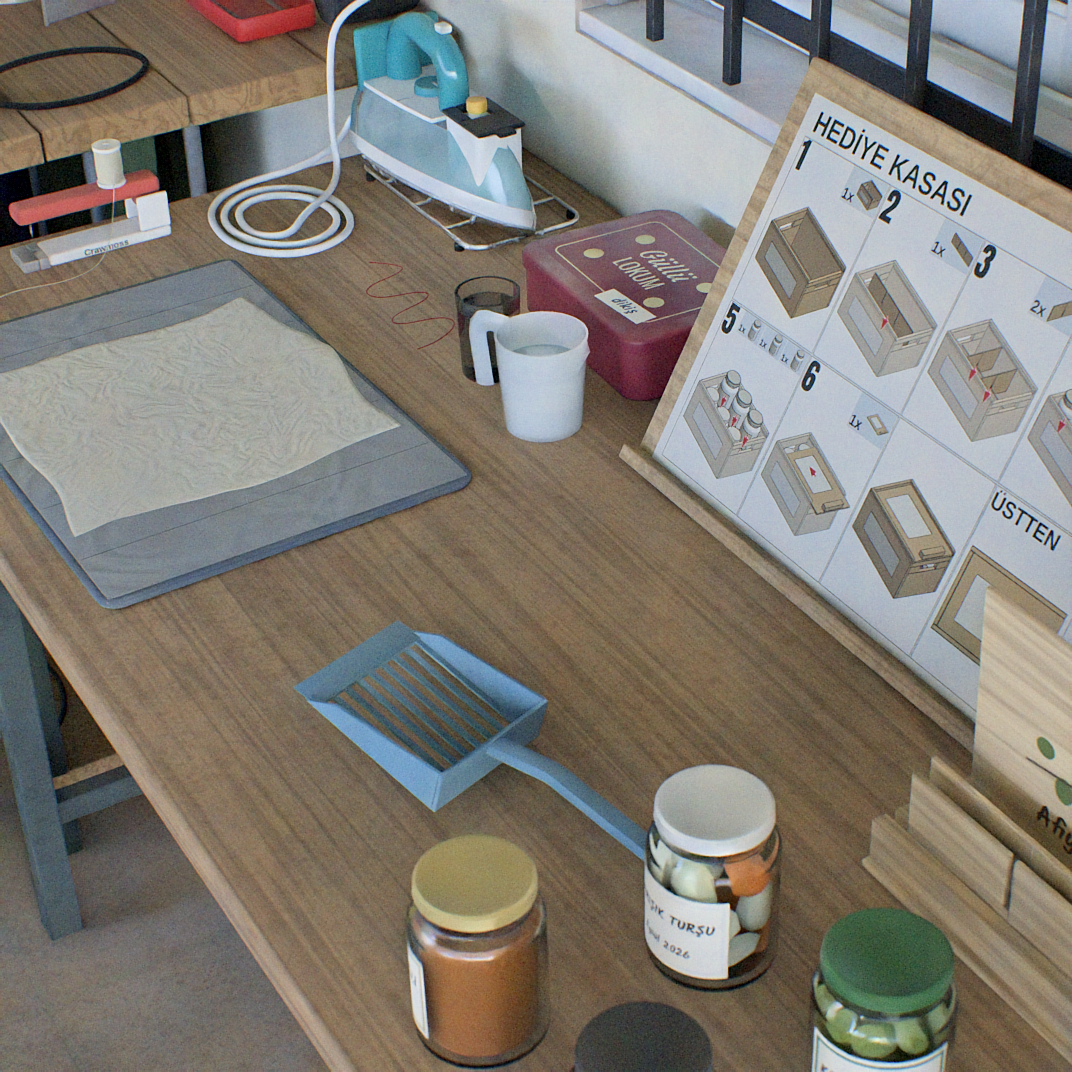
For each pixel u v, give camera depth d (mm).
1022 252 1421
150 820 2569
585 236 1883
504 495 1663
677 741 1416
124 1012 2317
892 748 1405
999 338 1428
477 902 1141
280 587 1571
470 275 1963
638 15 2011
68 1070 2252
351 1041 1210
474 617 1534
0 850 2533
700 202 1939
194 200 2108
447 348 1854
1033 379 1402
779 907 1288
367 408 1757
